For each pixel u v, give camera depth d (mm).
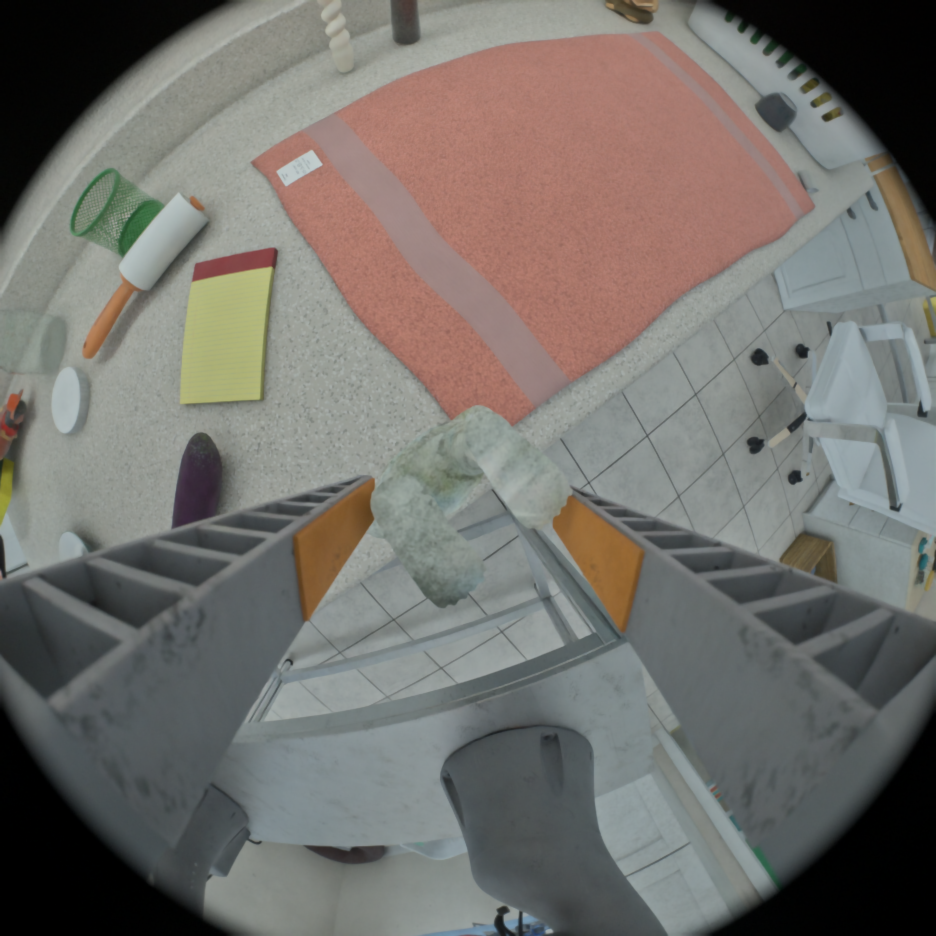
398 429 307
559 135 271
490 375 301
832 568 1229
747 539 1372
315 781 404
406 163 268
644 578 54
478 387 302
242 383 283
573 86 259
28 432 261
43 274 195
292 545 53
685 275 299
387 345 292
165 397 284
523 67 251
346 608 1273
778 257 307
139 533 299
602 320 301
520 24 237
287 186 260
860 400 826
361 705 1341
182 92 161
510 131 268
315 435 302
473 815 310
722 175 284
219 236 265
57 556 289
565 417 315
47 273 200
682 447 1284
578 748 387
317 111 250
